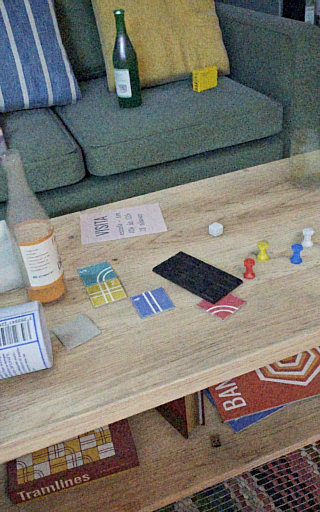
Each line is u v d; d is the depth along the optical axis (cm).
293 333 64.8
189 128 134.8
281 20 146.3
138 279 77.4
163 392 60.1
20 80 144.9
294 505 89.4
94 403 58.4
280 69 142.9
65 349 66.1
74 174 129.3
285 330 65.4
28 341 58.5
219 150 148.5
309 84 142.3
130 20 152.6
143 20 152.9
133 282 76.9
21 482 78.6
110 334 67.8
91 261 82.6
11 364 58.8
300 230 84.7
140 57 153.7
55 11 151.7
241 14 161.1
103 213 95.5
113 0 152.6
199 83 149.2
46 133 134.3
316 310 68.0
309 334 64.8
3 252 86.7
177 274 76.2
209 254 81.2
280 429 86.8
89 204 138.1
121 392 59.3
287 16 160.7
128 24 152.3
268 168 105.3
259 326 66.5
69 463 80.6
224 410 90.1
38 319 59.4
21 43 144.2
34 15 146.4
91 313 71.7
